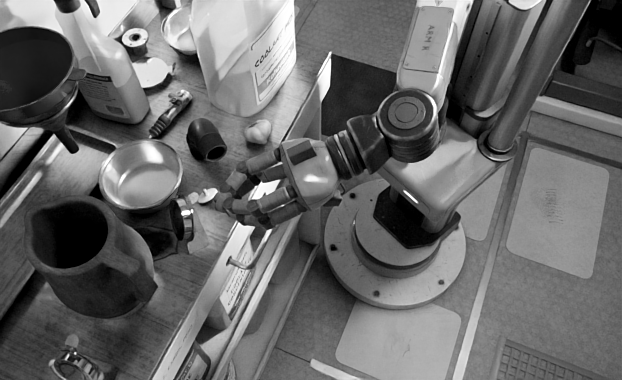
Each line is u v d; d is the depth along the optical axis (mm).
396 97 635
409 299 1694
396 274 1699
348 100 2169
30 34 730
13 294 753
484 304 1733
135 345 737
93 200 651
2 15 738
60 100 680
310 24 2398
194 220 833
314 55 1008
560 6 842
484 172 1174
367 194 1891
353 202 1875
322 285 1773
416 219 1693
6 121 668
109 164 838
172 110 921
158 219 836
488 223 1879
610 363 1634
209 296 830
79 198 651
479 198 1931
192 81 979
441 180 1157
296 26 2389
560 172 1982
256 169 670
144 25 1046
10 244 813
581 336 1676
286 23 874
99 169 880
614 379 1610
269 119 933
